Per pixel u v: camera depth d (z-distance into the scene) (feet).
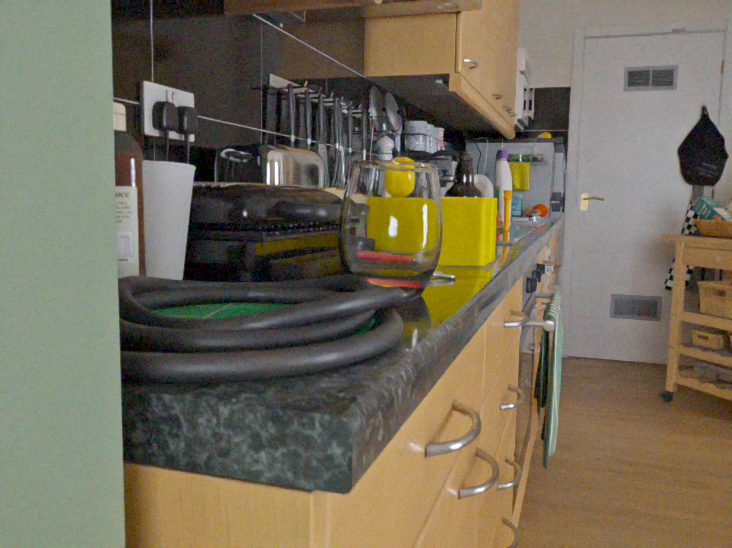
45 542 0.838
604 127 13.366
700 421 10.103
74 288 0.864
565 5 13.349
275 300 1.984
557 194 12.218
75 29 0.842
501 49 9.883
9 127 0.753
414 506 1.756
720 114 12.666
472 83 7.564
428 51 6.877
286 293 1.972
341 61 6.433
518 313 4.056
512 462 4.166
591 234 13.657
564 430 9.611
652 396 11.354
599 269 13.681
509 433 4.444
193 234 2.566
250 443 1.068
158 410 1.116
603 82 13.283
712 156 12.582
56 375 0.841
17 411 0.785
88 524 0.912
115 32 3.352
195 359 1.162
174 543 1.135
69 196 0.847
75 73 0.846
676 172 13.050
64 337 0.851
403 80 7.314
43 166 0.804
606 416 10.264
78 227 0.865
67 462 0.868
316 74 5.859
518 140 12.317
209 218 2.495
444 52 6.828
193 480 1.109
